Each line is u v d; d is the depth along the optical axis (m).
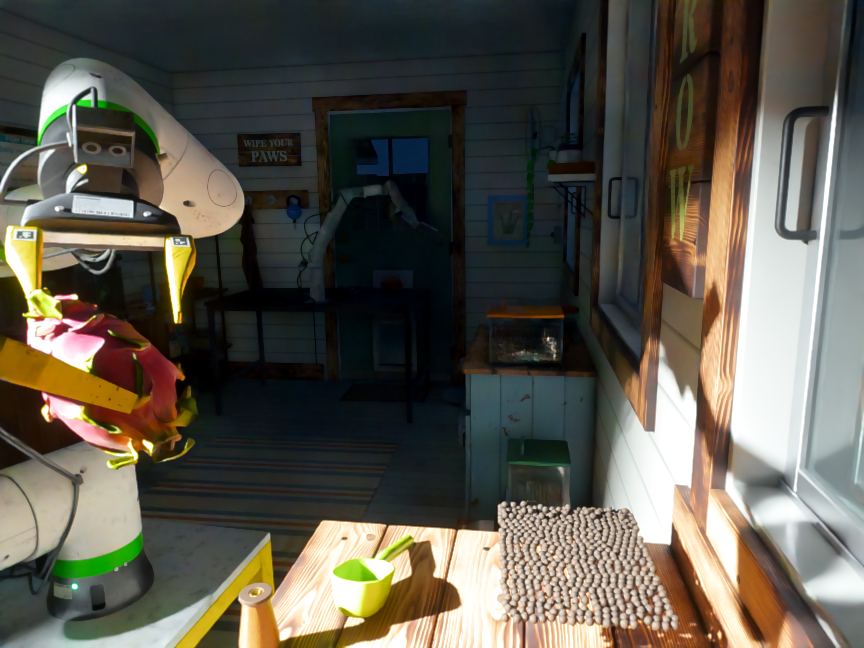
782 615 0.496
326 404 4.244
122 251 4.061
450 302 4.572
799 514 0.613
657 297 1.044
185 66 4.415
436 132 4.352
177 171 0.657
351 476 3.072
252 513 2.708
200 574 1.024
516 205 4.352
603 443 1.815
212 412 4.109
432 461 3.252
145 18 3.318
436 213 4.462
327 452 3.384
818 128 0.603
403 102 4.325
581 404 2.026
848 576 0.509
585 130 2.549
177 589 0.984
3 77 3.116
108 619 0.912
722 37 0.675
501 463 2.109
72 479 0.854
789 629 0.483
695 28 0.794
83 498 0.876
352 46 3.960
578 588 0.645
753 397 0.662
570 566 0.685
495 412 2.078
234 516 2.683
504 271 4.463
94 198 0.501
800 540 0.565
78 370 0.317
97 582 0.916
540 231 4.369
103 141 0.468
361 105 4.375
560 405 2.038
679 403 0.920
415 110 4.345
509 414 2.071
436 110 4.323
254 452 3.399
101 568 0.917
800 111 0.584
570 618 0.597
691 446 0.849
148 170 0.547
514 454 1.809
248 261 4.650
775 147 0.612
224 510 2.738
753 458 0.675
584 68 2.600
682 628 0.683
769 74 0.601
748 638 0.552
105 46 3.852
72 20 3.329
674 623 0.587
